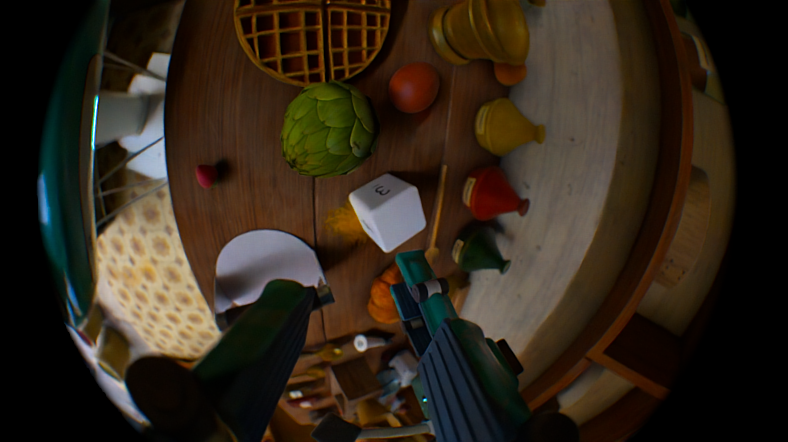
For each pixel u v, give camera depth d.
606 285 0.222
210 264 0.203
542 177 0.357
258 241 0.231
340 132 0.158
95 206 0.322
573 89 0.273
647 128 0.155
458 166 0.375
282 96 0.203
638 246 0.154
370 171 0.288
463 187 0.375
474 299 0.511
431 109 0.308
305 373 0.330
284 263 0.257
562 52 0.270
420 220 0.266
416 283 0.152
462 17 0.207
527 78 0.355
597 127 0.245
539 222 0.365
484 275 0.487
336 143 0.158
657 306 0.105
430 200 0.363
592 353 0.129
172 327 0.746
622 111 0.194
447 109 0.324
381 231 0.240
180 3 0.400
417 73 0.219
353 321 0.362
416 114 0.297
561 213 0.323
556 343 0.287
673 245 0.066
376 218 0.231
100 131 0.170
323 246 0.284
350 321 0.358
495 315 0.447
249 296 0.240
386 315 0.313
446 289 0.148
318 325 0.321
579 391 0.121
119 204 0.489
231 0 0.129
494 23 0.243
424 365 0.053
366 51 0.214
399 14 0.234
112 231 0.458
